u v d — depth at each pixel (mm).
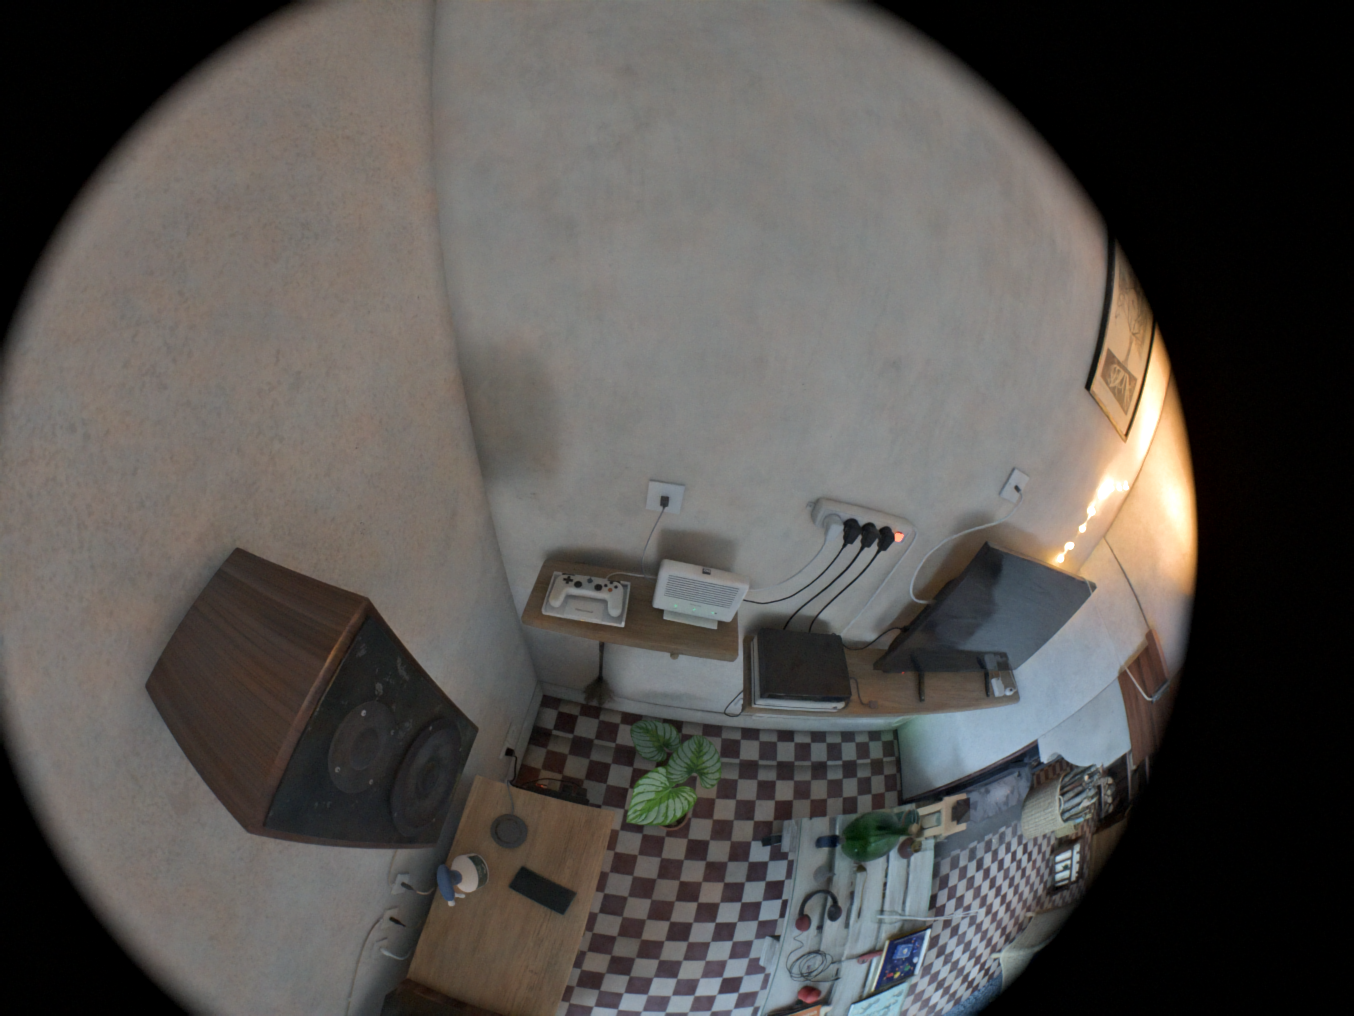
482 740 967
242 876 153
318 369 300
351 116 136
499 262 438
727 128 217
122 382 84
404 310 405
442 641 695
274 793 103
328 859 315
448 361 549
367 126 167
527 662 1356
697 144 250
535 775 1362
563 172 318
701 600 687
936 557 584
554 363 552
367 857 409
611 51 143
